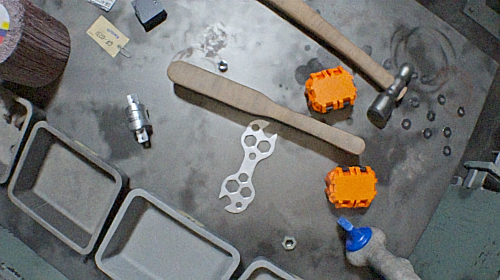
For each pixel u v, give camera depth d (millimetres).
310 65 376
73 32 378
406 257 366
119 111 374
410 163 371
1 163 358
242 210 366
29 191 354
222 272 333
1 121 369
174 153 372
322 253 367
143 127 354
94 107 374
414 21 379
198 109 374
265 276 362
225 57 376
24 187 346
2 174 336
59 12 379
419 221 368
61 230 329
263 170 371
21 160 326
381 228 368
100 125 373
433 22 379
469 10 1283
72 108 374
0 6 277
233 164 371
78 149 327
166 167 371
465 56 377
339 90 337
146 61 376
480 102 375
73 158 367
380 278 335
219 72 375
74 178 366
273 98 374
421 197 370
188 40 377
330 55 376
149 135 372
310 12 355
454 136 373
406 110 374
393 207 369
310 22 356
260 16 378
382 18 379
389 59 375
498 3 1233
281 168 371
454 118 374
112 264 334
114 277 321
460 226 435
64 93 374
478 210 413
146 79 375
